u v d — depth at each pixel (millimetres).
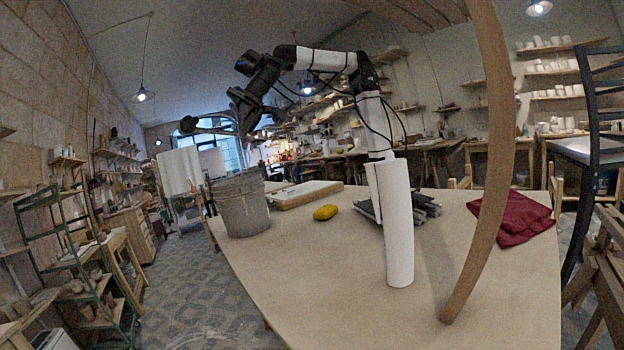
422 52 2668
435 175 2337
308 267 459
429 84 2783
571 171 903
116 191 2804
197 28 2574
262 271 473
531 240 226
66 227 492
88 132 1704
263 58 527
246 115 487
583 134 491
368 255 452
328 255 497
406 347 180
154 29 1992
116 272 1082
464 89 2310
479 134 2308
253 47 3999
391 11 401
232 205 702
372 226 603
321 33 3988
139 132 5915
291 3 2667
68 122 1041
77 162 1161
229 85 5967
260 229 746
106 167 2443
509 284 178
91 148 1821
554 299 73
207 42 3160
